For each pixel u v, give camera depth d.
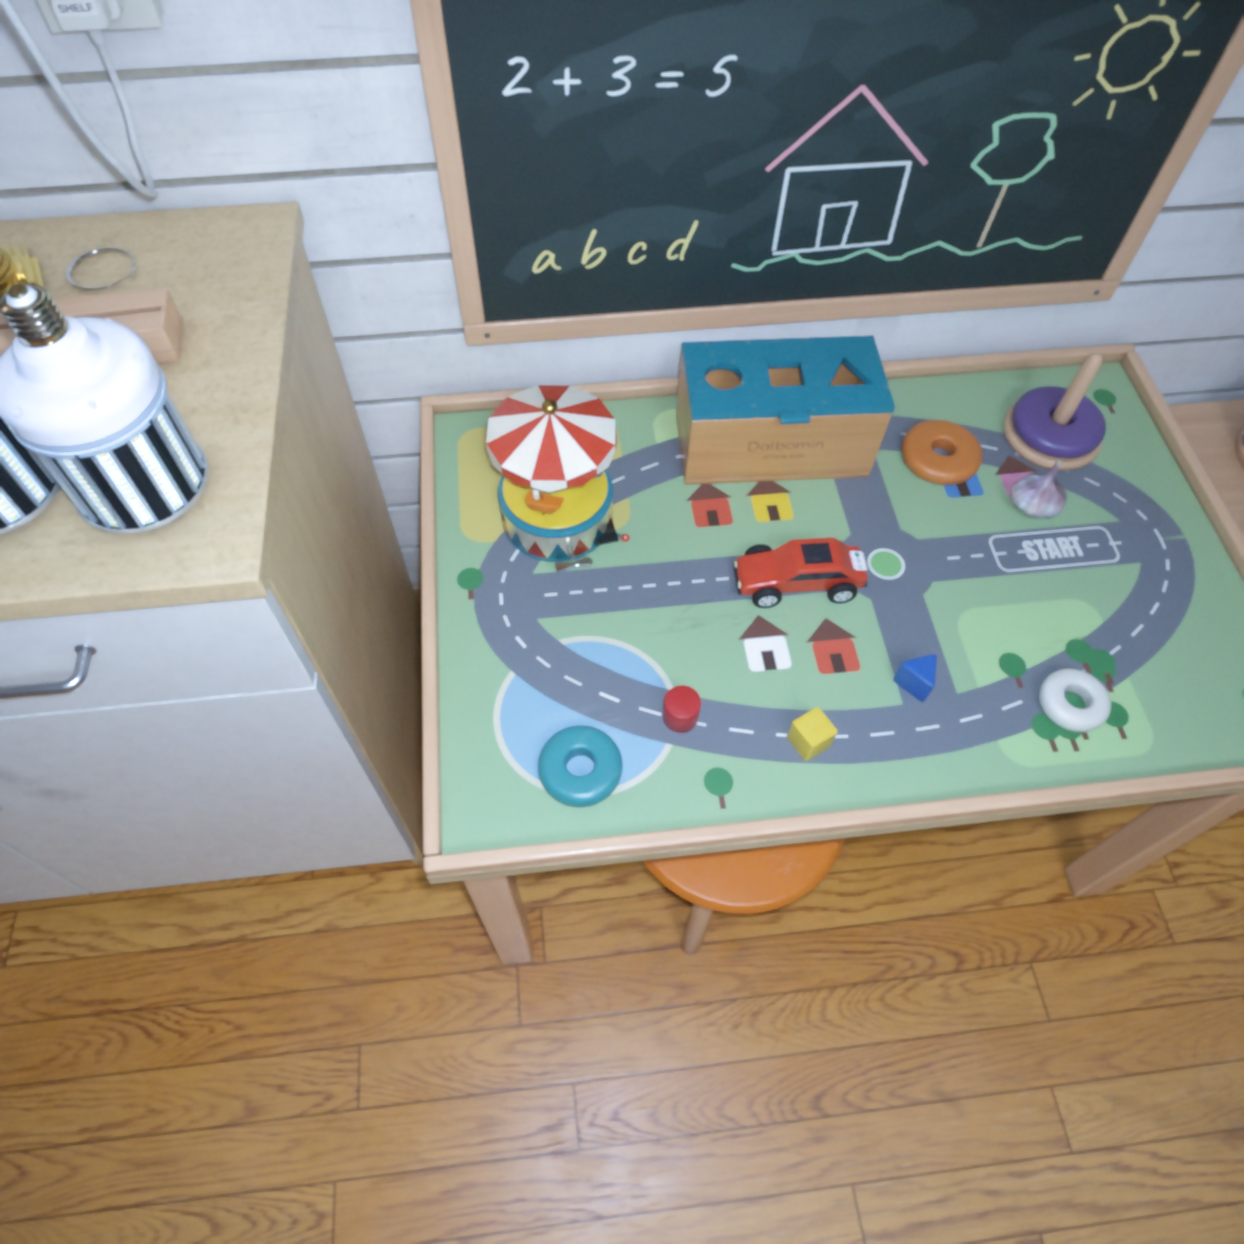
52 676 0.760
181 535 0.679
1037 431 1.071
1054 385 1.160
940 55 0.839
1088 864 1.274
